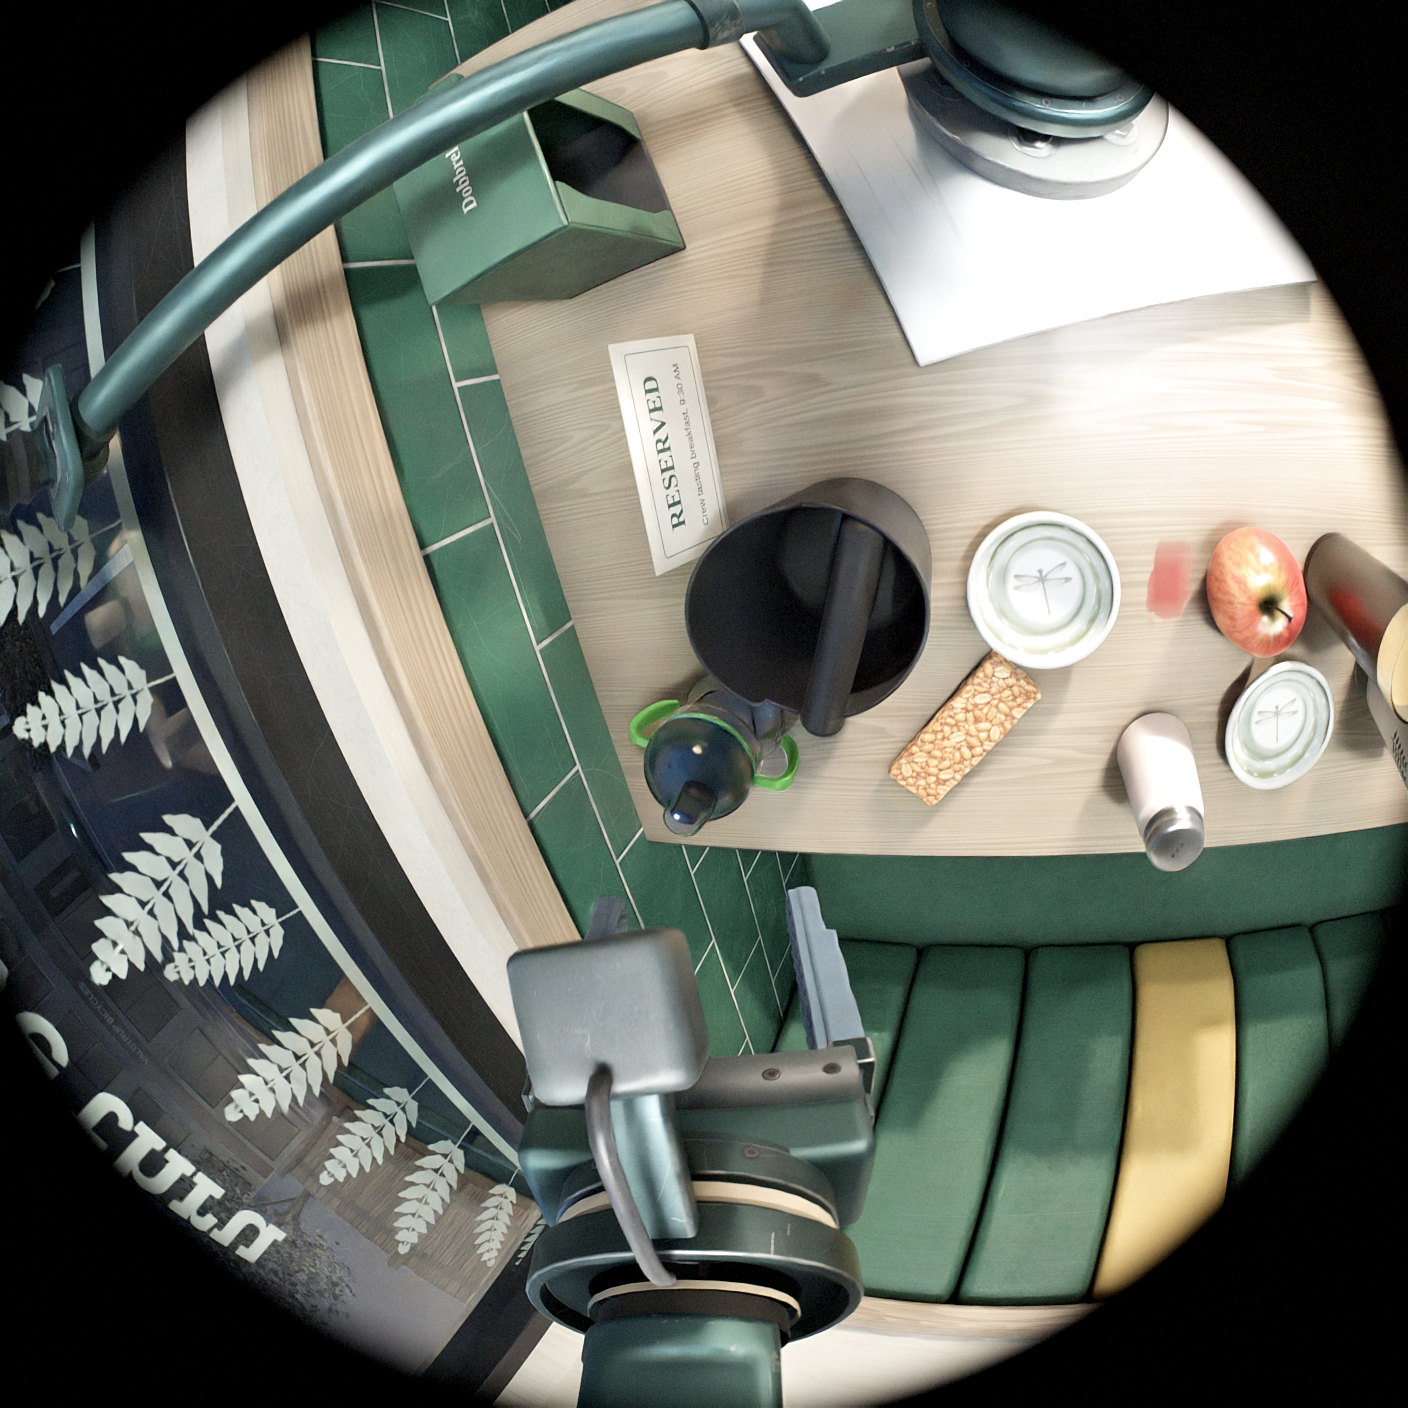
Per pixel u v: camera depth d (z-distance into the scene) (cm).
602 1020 8.2
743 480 42.4
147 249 23.2
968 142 22.3
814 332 35.9
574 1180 11.4
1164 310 26.0
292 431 31.4
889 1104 70.6
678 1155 8.8
